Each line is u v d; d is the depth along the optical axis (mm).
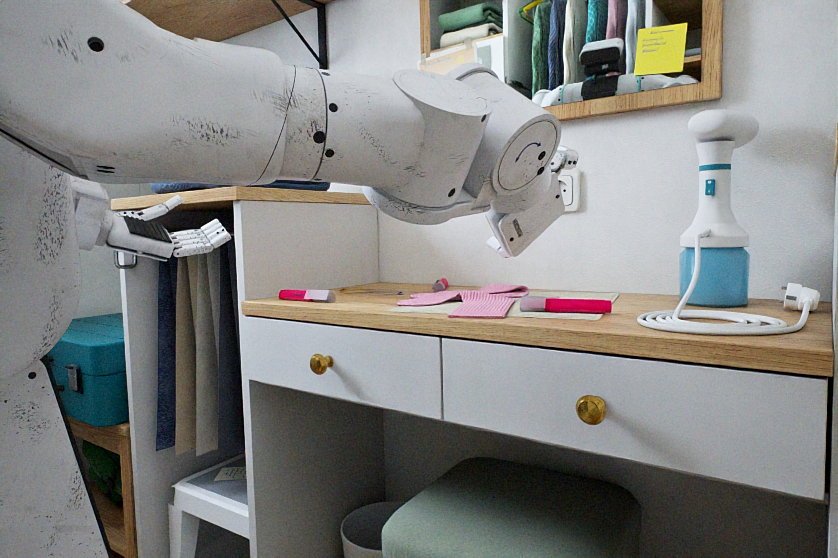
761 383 561
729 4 894
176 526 1347
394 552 862
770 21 865
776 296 886
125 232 781
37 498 477
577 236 1067
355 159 379
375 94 376
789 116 859
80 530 505
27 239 420
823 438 534
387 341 841
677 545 1002
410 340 816
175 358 1359
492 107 417
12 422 461
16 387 463
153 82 296
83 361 1353
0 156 406
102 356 1331
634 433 638
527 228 595
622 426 645
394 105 379
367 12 1323
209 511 1269
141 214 892
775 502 908
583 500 934
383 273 1353
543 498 940
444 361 783
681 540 997
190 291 1277
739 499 938
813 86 839
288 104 346
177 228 1386
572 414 679
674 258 970
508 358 724
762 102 878
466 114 389
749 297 908
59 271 438
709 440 592
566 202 1063
